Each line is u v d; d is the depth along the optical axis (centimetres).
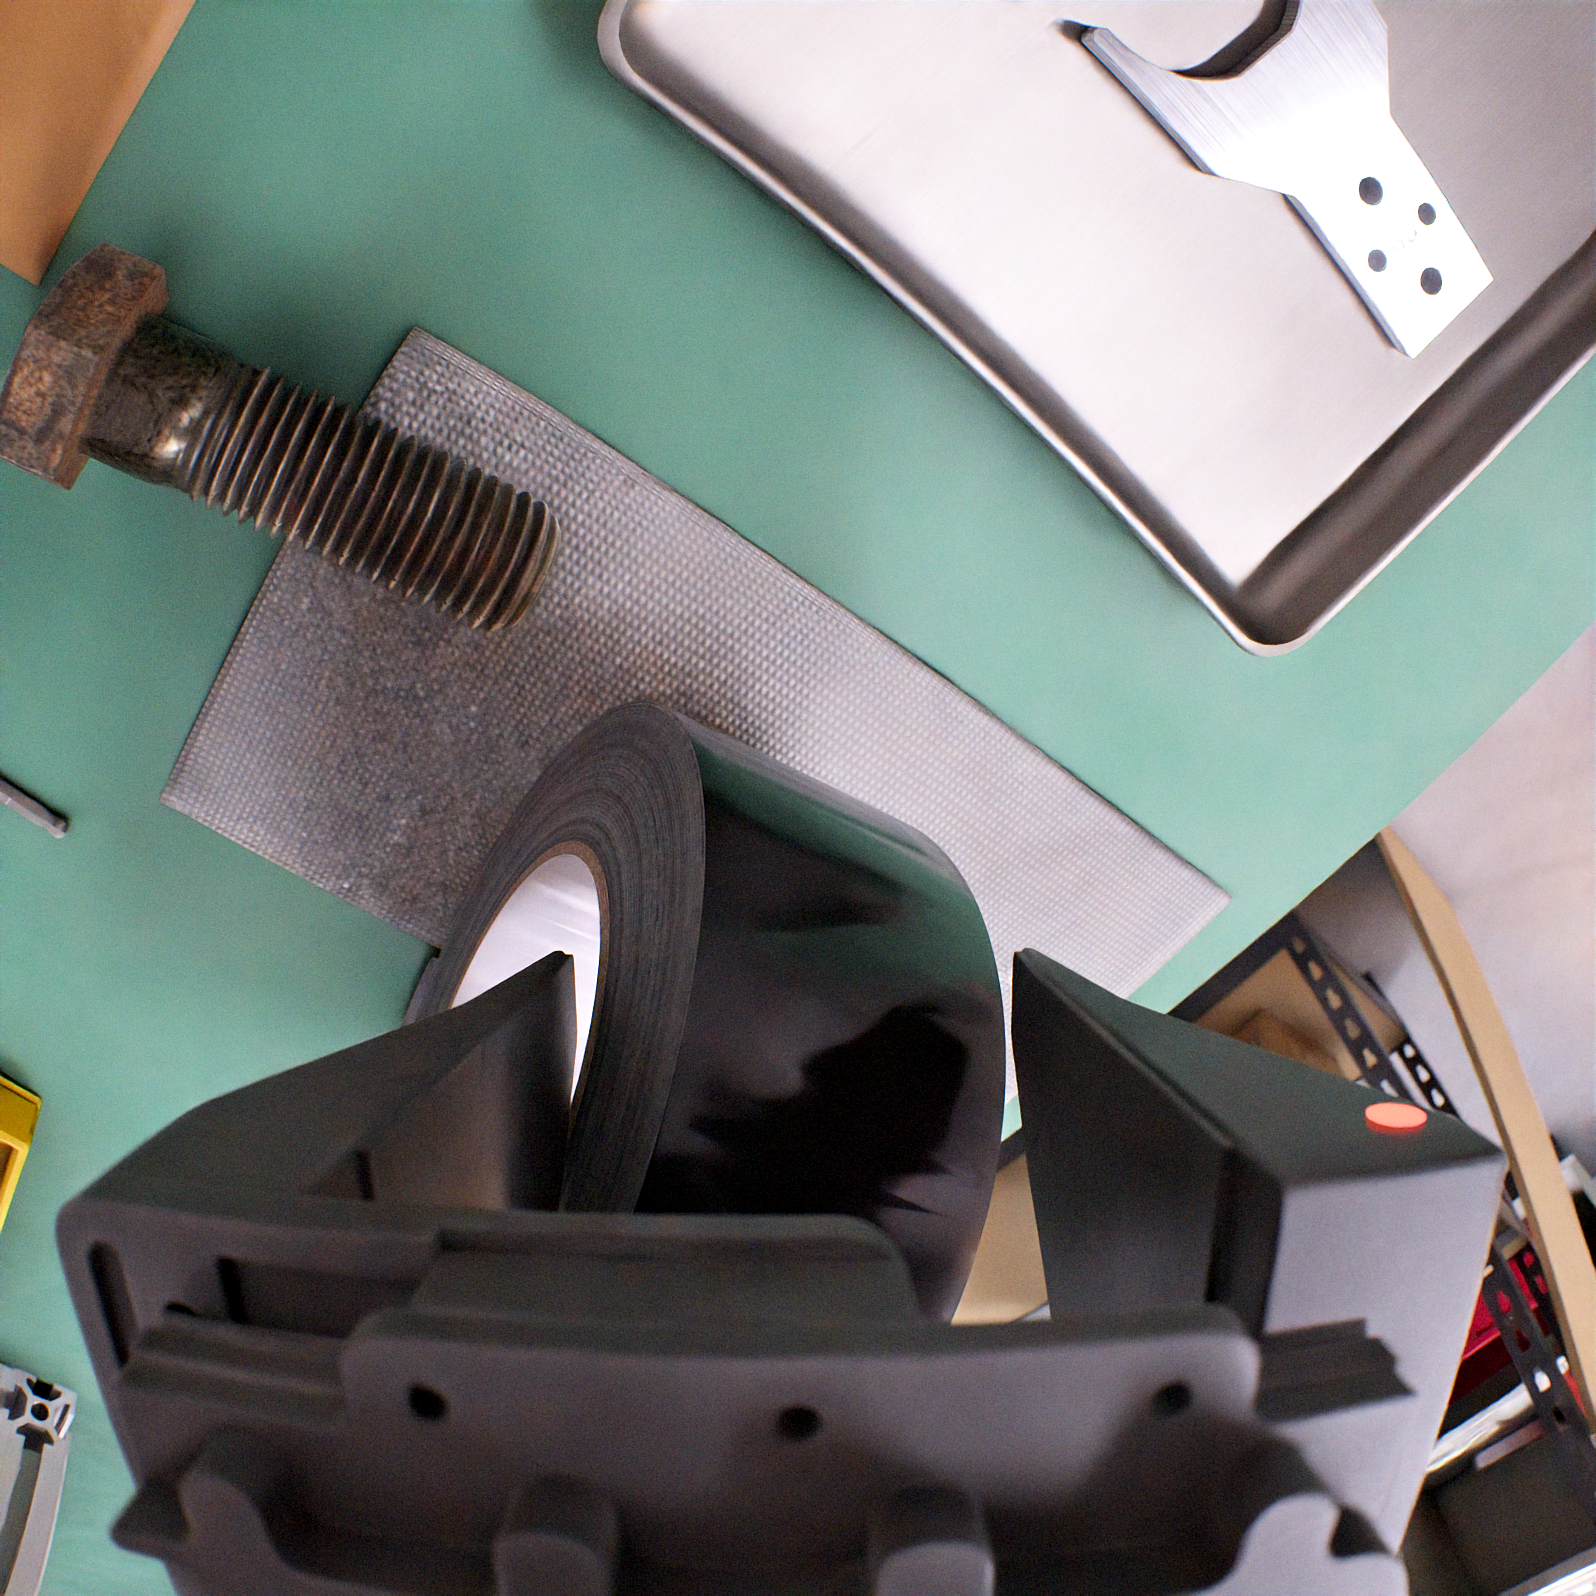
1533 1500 212.9
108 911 22.3
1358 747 25.4
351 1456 5.6
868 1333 5.8
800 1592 5.5
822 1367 5.5
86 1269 6.7
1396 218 16.6
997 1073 15.1
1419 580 22.7
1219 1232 8.3
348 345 16.5
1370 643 23.6
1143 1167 9.9
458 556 16.7
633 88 13.4
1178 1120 9.1
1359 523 20.9
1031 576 21.4
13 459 12.9
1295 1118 8.5
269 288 15.5
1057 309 17.9
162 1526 5.3
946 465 19.7
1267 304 18.2
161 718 19.8
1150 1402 5.8
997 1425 5.6
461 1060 10.4
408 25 13.3
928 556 20.8
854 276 17.4
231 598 18.7
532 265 16.3
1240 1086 9.4
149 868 21.8
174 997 24.1
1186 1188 8.9
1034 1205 13.6
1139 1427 5.6
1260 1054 10.2
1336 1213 7.4
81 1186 27.7
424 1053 10.4
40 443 12.9
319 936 23.7
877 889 15.6
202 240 14.6
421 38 13.5
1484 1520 219.8
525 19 13.6
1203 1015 145.2
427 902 23.4
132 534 17.5
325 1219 6.8
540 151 15.2
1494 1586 208.0
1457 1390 239.5
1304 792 26.0
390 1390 5.5
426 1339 5.5
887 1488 5.7
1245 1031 147.4
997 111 15.5
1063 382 18.7
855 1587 5.5
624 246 16.4
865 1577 5.5
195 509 17.6
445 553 16.5
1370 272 17.3
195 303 15.3
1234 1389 5.6
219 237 14.7
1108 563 21.4
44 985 23.1
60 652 18.5
